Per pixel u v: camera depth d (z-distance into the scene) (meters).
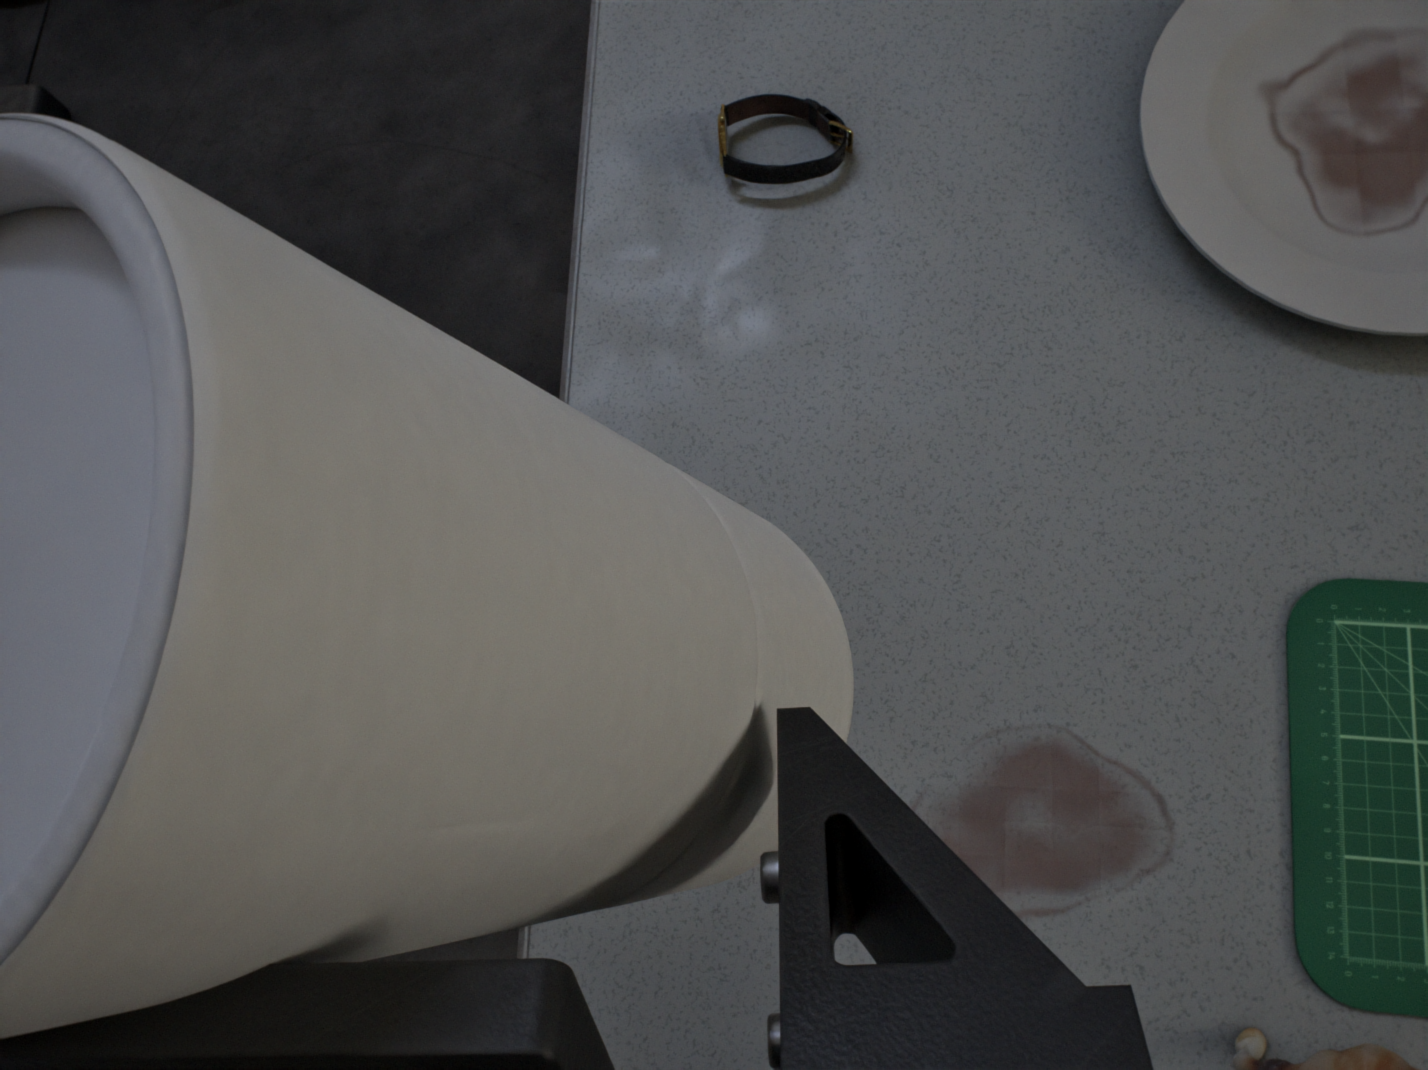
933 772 0.471
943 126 0.552
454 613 0.076
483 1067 0.073
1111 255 0.518
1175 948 0.437
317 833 0.070
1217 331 0.500
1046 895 0.451
